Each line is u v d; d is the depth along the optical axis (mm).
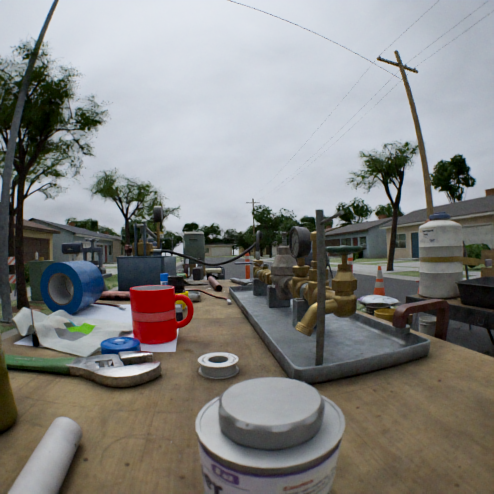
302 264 554
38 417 183
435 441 139
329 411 121
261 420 101
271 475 83
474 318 1235
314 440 98
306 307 501
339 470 138
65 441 137
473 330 2311
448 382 220
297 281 547
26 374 264
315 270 460
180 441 184
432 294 1699
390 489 108
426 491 96
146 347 419
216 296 919
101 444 167
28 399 209
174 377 312
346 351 363
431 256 1717
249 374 322
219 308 749
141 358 343
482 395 174
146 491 123
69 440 141
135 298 439
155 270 1016
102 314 645
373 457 144
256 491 84
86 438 170
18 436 148
